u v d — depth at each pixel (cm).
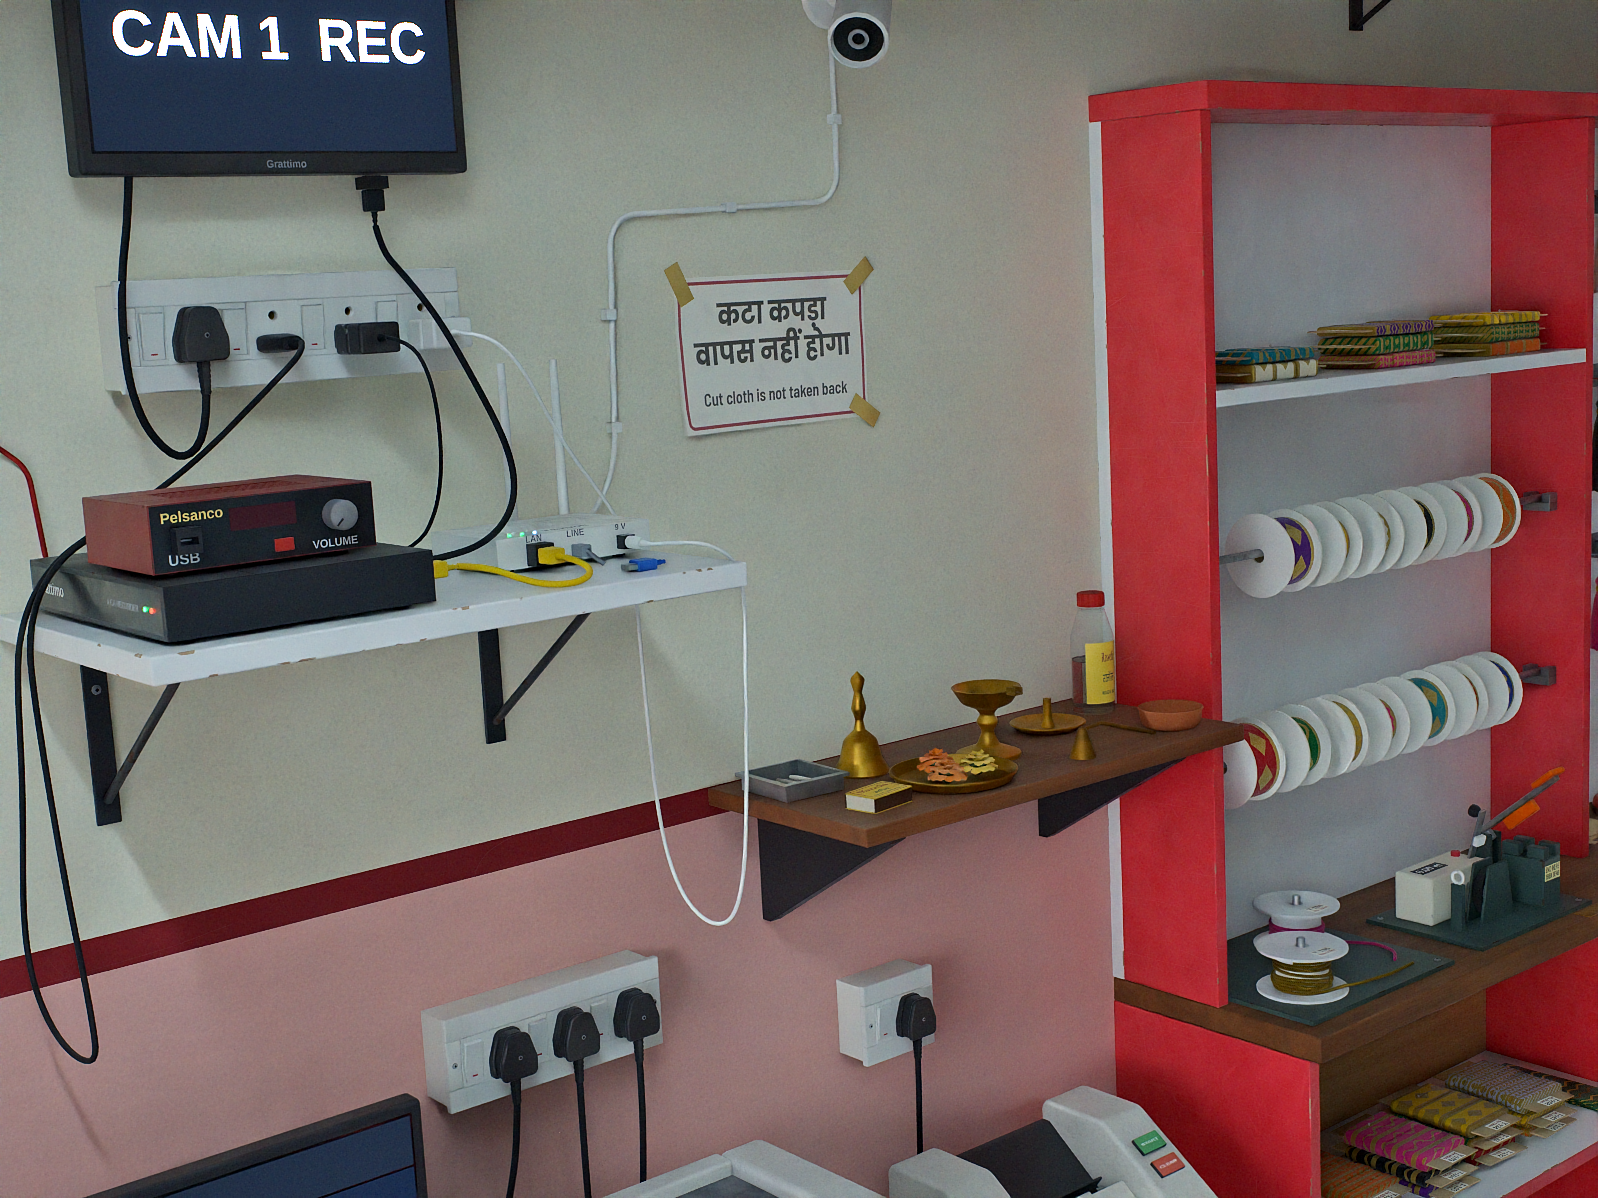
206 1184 156.8
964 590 224.1
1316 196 254.9
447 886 185.3
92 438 161.1
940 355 218.7
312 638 142.0
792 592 208.4
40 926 161.8
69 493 160.4
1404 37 266.7
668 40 192.8
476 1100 183.6
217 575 141.6
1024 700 231.6
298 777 175.0
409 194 177.0
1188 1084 238.5
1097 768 204.5
